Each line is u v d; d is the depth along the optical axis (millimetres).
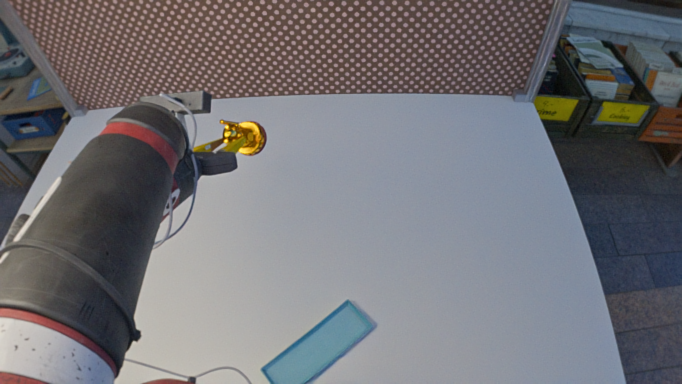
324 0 1019
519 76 1216
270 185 1079
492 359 764
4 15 936
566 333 782
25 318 134
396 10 1041
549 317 810
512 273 885
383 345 798
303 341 804
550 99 1511
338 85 1283
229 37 1118
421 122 1215
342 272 910
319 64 1210
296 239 970
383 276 899
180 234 988
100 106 1343
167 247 964
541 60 1109
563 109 1551
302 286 891
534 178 1061
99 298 170
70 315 148
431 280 887
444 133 1181
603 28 2126
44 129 1904
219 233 987
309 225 994
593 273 867
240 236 980
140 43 1116
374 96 1301
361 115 1244
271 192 1064
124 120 300
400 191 1050
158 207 267
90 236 187
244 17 1061
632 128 1624
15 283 142
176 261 938
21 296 138
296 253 945
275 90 1303
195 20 1061
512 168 1086
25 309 136
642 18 2220
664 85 1642
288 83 1277
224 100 1326
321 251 946
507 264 901
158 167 283
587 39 1745
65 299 151
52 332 138
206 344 806
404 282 887
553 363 743
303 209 1025
